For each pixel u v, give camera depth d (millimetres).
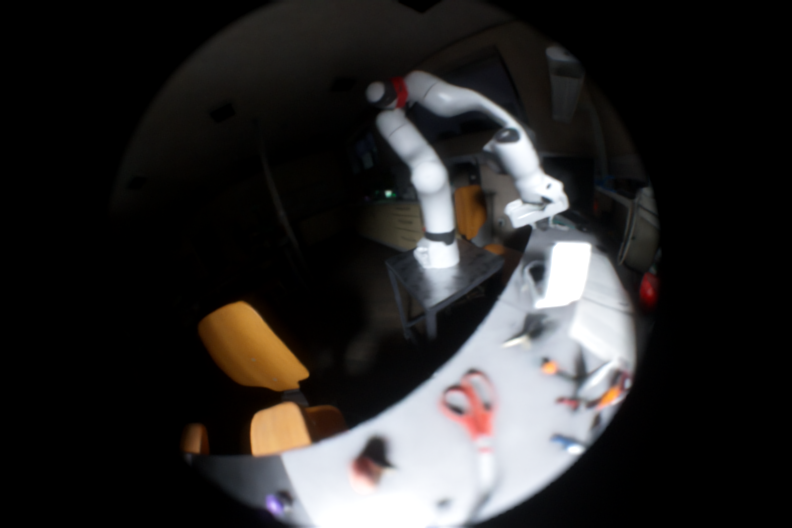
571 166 323
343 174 4217
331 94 1275
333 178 4245
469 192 887
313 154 3665
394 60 754
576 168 287
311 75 754
